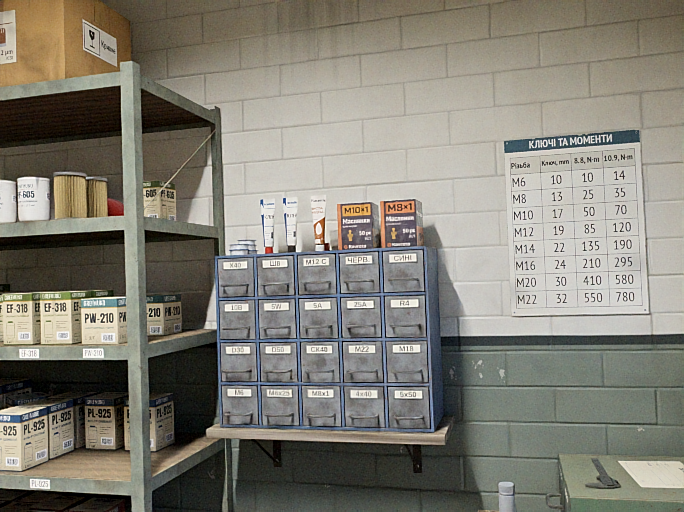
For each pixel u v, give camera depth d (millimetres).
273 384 1815
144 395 1621
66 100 1818
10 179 2327
